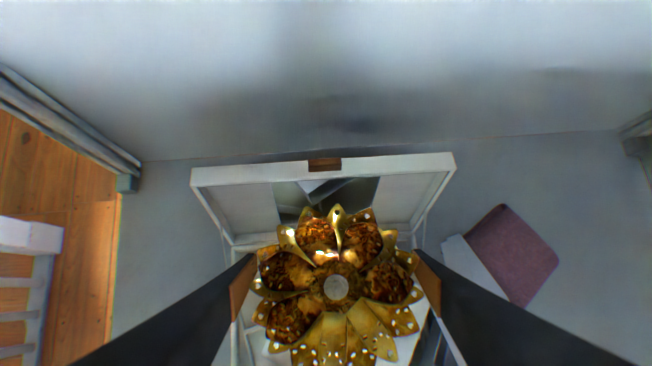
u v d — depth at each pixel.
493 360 0.086
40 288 1.266
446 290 0.122
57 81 0.384
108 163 0.557
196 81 0.409
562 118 0.606
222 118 0.501
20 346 1.147
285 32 0.343
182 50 0.355
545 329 0.087
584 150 0.661
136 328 0.095
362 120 0.547
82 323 1.253
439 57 0.405
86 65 0.363
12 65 0.351
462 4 0.327
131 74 0.385
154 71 0.383
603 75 0.475
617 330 0.564
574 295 0.580
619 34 0.389
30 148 1.452
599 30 0.380
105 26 0.314
